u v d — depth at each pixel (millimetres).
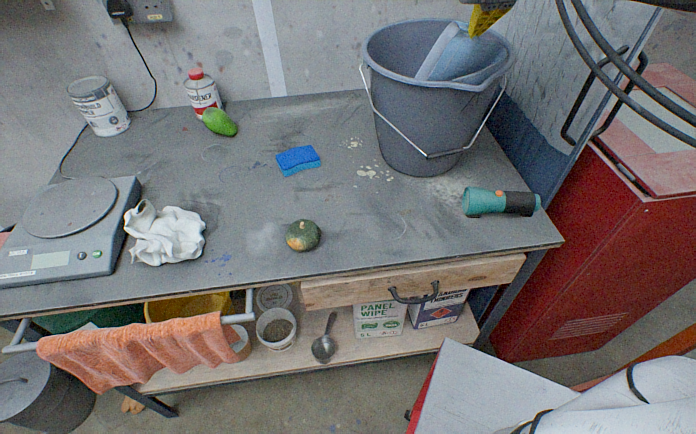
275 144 976
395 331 1183
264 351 1190
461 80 627
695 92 928
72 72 1005
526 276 873
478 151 930
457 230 758
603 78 214
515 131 924
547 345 1311
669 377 368
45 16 897
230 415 1355
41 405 1169
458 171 881
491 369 745
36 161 1202
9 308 666
